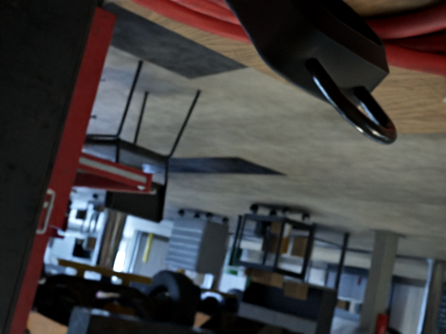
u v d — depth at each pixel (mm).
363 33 404
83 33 1874
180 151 6484
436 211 6552
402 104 680
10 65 1750
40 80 1796
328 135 4557
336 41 354
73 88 1852
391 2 467
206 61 3564
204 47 3353
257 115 4459
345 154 5005
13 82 1754
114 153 4100
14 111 1756
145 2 530
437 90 618
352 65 368
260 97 4023
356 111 332
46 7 1805
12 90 1753
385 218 7792
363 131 334
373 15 493
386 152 4660
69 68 1843
